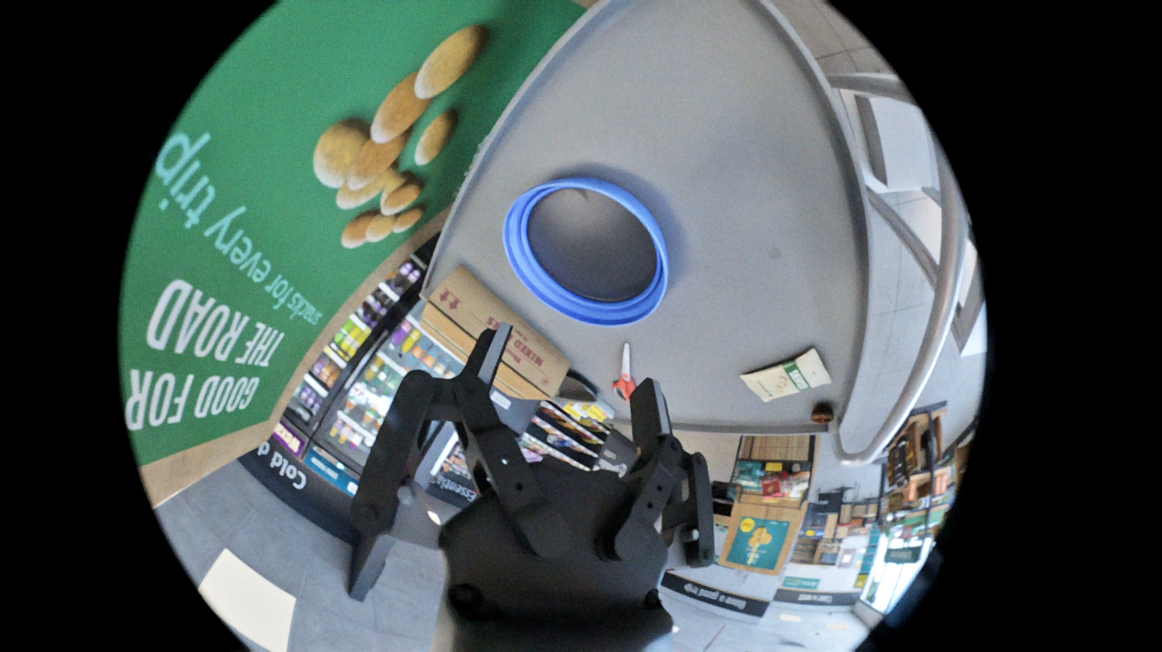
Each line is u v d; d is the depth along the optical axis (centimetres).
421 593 126.1
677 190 16.0
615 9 5.4
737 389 30.8
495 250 33.3
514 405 266.3
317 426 103.1
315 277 19.9
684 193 15.8
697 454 10.2
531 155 19.1
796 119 6.0
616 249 23.4
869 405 74.1
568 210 22.4
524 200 22.0
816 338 16.8
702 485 8.9
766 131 8.2
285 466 110.7
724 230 16.2
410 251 48.4
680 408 44.3
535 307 40.5
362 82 6.8
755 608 149.5
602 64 9.9
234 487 52.3
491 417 8.1
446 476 442.7
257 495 72.9
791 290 15.8
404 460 5.8
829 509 178.7
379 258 35.2
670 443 10.2
